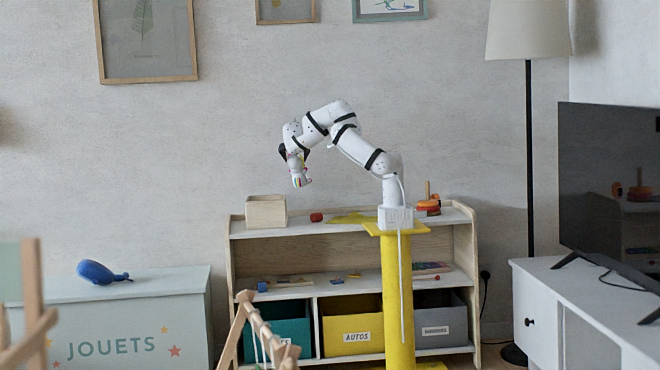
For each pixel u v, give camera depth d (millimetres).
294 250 3367
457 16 3321
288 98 3303
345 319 3116
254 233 3021
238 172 3324
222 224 3347
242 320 2641
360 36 3296
